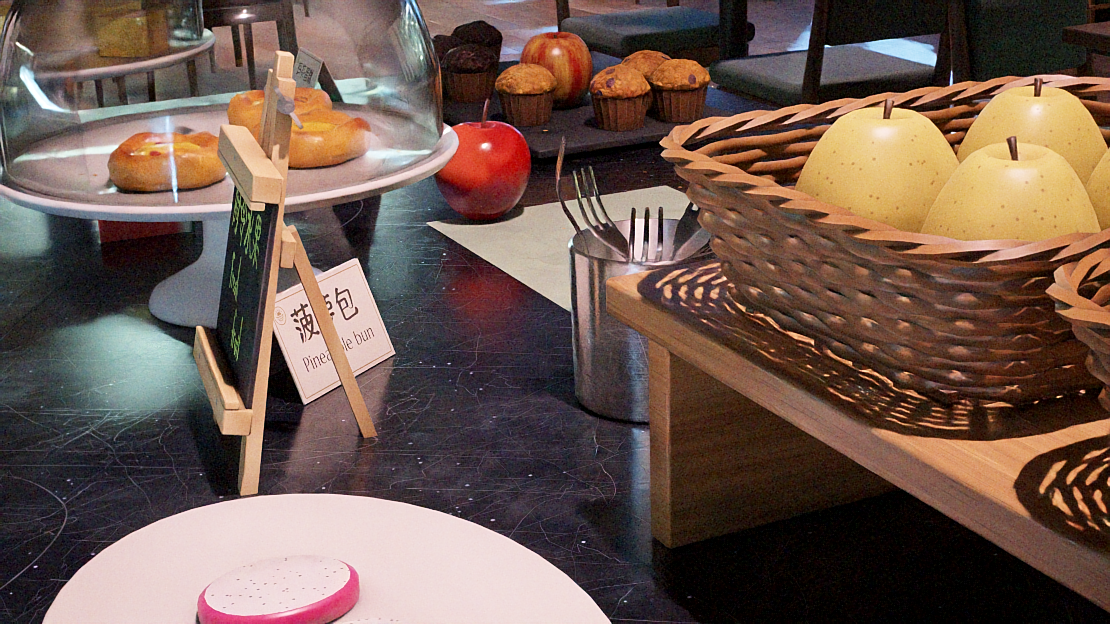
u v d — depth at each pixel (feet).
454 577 2.331
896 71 13.391
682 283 2.397
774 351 2.121
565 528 2.551
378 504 2.525
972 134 2.336
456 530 2.438
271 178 2.542
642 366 2.889
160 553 2.406
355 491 2.700
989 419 1.891
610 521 2.569
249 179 2.566
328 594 2.227
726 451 2.465
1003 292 1.808
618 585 2.374
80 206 3.137
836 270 1.979
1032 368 1.881
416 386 3.137
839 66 13.628
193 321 3.488
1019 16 11.249
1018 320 1.831
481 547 2.388
